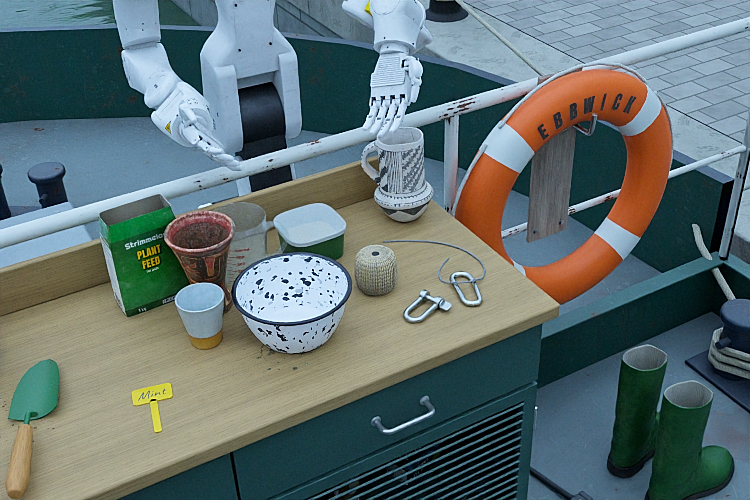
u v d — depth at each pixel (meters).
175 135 1.752
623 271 3.121
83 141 4.035
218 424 1.411
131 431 1.405
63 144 4.017
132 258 1.580
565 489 2.357
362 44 3.738
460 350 1.552
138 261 1.589
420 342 1.554
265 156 1.825
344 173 1.874
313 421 1.480
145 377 1.504
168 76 1.833
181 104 1.658
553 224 2.310
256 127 2.195
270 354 1.541
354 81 3.822
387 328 1.587
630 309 2.699
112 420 1.425
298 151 1.847
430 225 1.849
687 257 2.982
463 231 1.828
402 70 1.697
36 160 3.905
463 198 2.030
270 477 1.494
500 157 1.983
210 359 1.536
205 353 1.549
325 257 1.598
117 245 1.554
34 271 1.638
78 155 3.930
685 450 2.148
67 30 3.981
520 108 1.987
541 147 2.156
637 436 2.304
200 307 1.573
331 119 3.971
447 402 1.628
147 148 3.962
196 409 1.439
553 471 2.407
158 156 3.899
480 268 1.723
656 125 2.173
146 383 1.492
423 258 1.756
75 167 3.843
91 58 4.053
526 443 1.814
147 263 1.601
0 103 4.154
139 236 1.568
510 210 3.461
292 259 1.614
